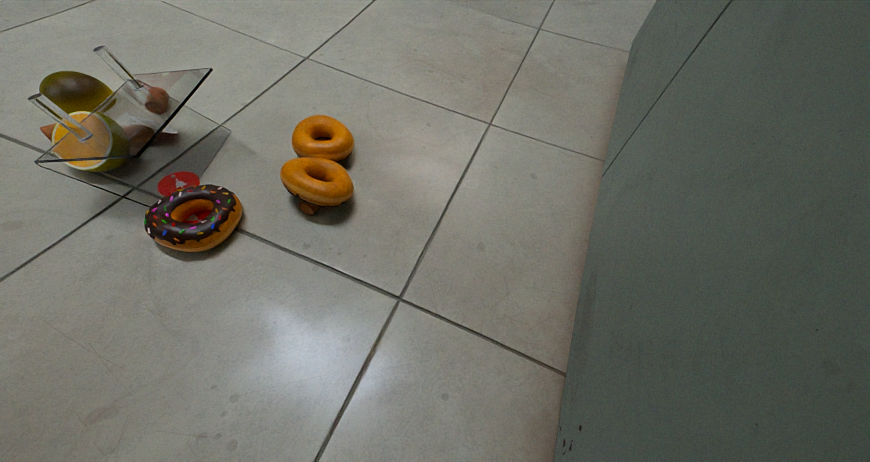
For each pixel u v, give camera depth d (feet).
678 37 1.651
